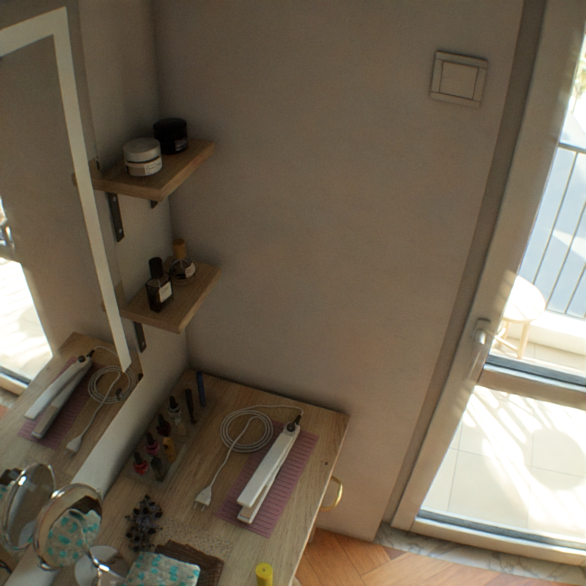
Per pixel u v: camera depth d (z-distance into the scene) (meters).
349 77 0.846
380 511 1.653
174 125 0.915
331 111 0.896
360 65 0.827
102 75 0.800
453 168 0.885
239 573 1.012
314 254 1.101
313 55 0.841
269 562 1.034
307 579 1.702
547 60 0.779
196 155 0.930
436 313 1.090
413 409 1.293
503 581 1.671
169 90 0.967
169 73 0.944
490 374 1.249
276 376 1.383
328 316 1.194
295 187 1.016
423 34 0.760
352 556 1.773
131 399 1.181
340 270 1.104
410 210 0.965
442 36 0.751
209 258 1.204
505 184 0.969
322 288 1.150
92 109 0.803
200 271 1.160
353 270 1.093
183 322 1.045
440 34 0.750
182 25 0.874
